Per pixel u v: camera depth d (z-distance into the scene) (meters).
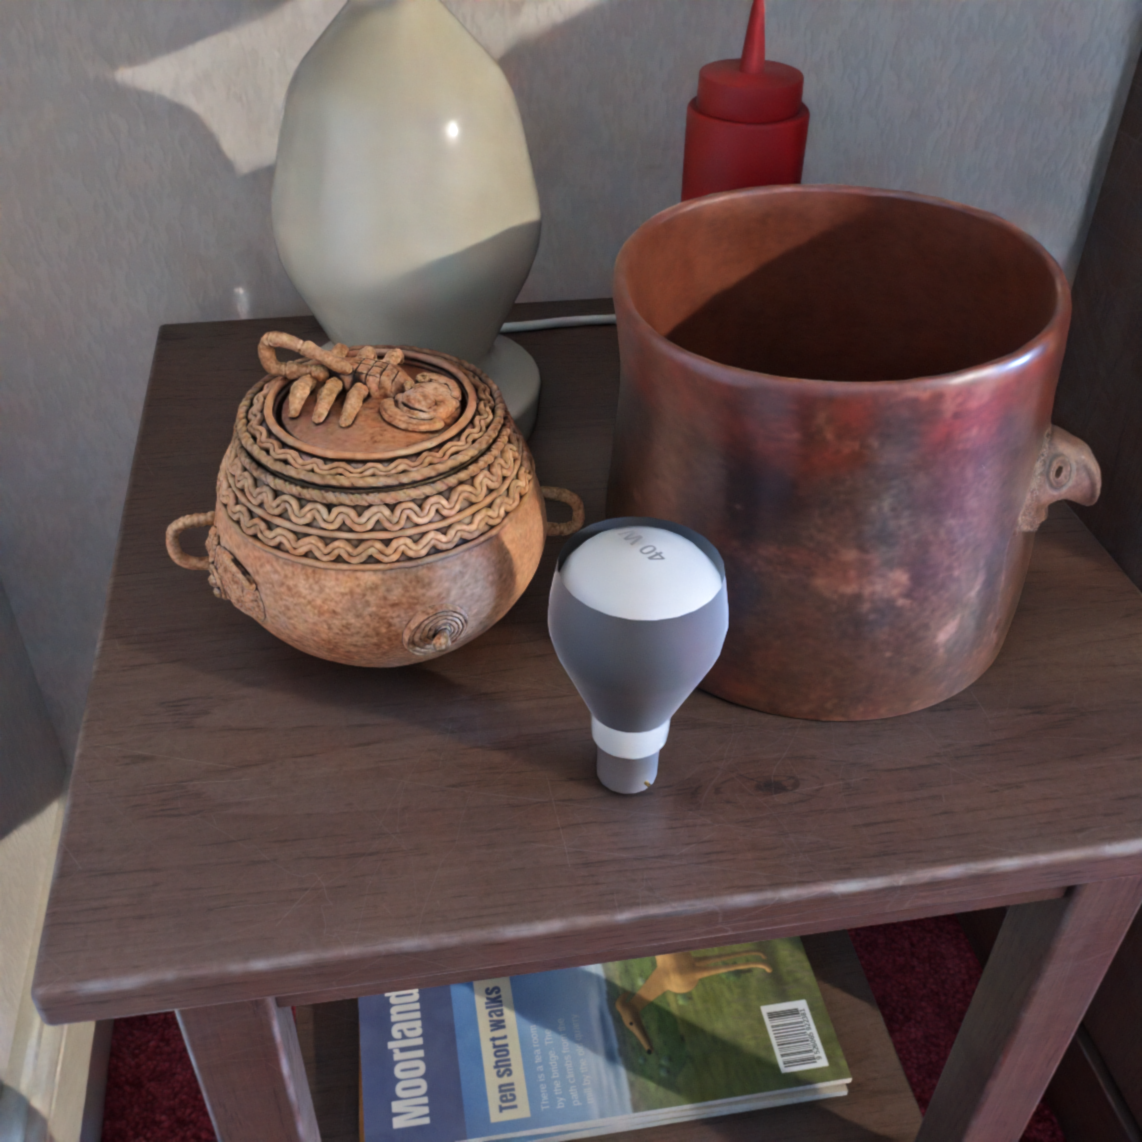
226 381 0.662
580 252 0.766
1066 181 0.794
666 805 0.434
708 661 0.383
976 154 0.771
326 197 0.516
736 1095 0.736
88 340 0.746
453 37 0.510
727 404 0.400
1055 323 0.406
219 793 0.434
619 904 0.401
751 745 0.458
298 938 0.388
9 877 0.799
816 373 0.561
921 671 0.456
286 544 0.422
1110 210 0.759
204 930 0.389
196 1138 0.888
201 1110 0.905
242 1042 0.455
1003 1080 0.585
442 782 0.441
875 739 0.462
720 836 0.424
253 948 0.384
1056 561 0.552
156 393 0.651
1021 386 0.398
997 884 0.423
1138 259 0.736
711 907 0.403
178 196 0.701
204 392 0.653
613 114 0.716
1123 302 0.755
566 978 0.797
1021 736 0.465
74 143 0.673
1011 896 0.495
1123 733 0.467
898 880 0.412
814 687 0.456
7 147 0.668
